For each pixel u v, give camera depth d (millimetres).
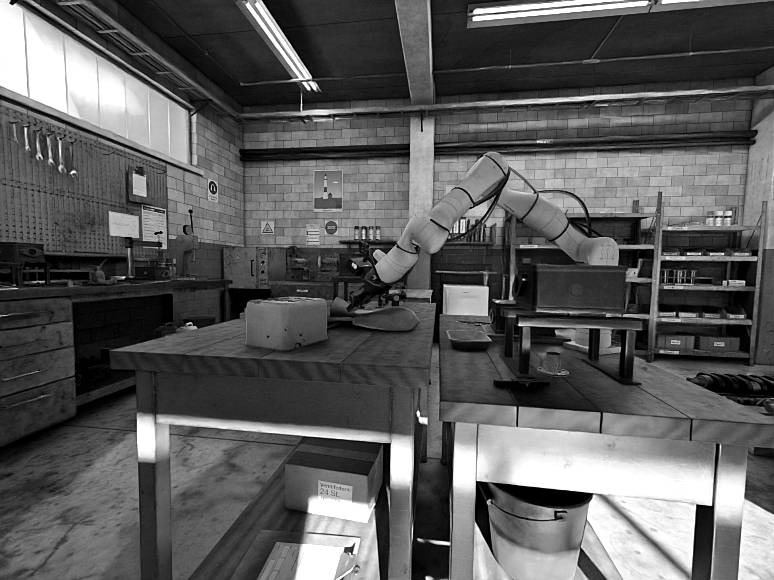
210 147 4383
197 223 4181
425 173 4407
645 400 662
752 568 1240
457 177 4691
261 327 780
